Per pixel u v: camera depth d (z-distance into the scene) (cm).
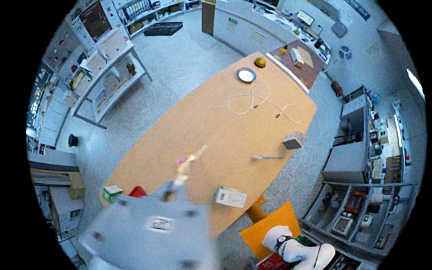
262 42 132.0
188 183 48.2
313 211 124.3
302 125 63.1
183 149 51.3
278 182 141.3
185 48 171.9
